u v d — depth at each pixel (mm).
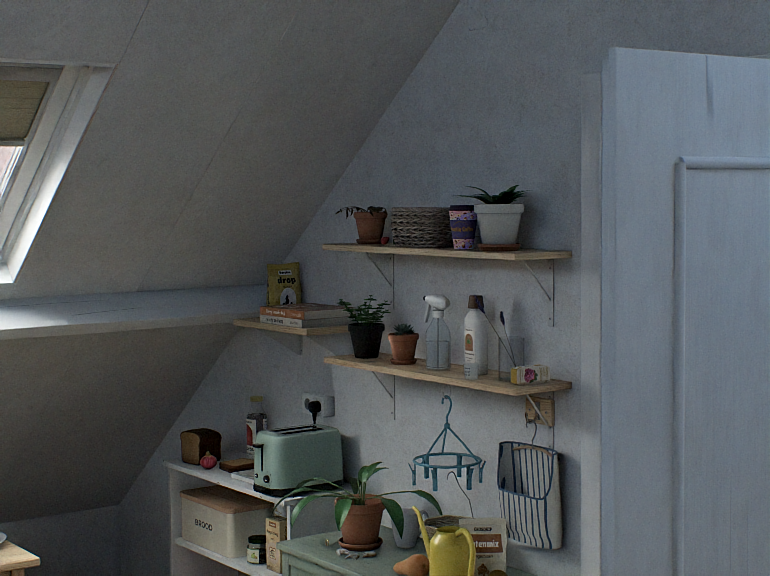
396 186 4138
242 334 4916
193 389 5194
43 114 3716
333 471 4318
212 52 3621
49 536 5632
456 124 3897
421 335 4077
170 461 4803
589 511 3528
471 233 3673
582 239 3498
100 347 4662
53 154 3838
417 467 4126
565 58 3532
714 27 3141
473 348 3709
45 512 5585
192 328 4803
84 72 3621
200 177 4070
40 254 4075
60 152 3808
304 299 4578
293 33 3687
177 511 4848
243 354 4917
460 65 3869
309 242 4536
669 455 2031
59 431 5050
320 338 4287
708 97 2042
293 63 3794
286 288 4505
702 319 2060
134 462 5524
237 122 3917
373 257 4251
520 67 3671
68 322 4256
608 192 1961
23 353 4499
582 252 3500
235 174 4128
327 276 4461
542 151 3619
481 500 3893
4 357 4474
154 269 4389
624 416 1967
